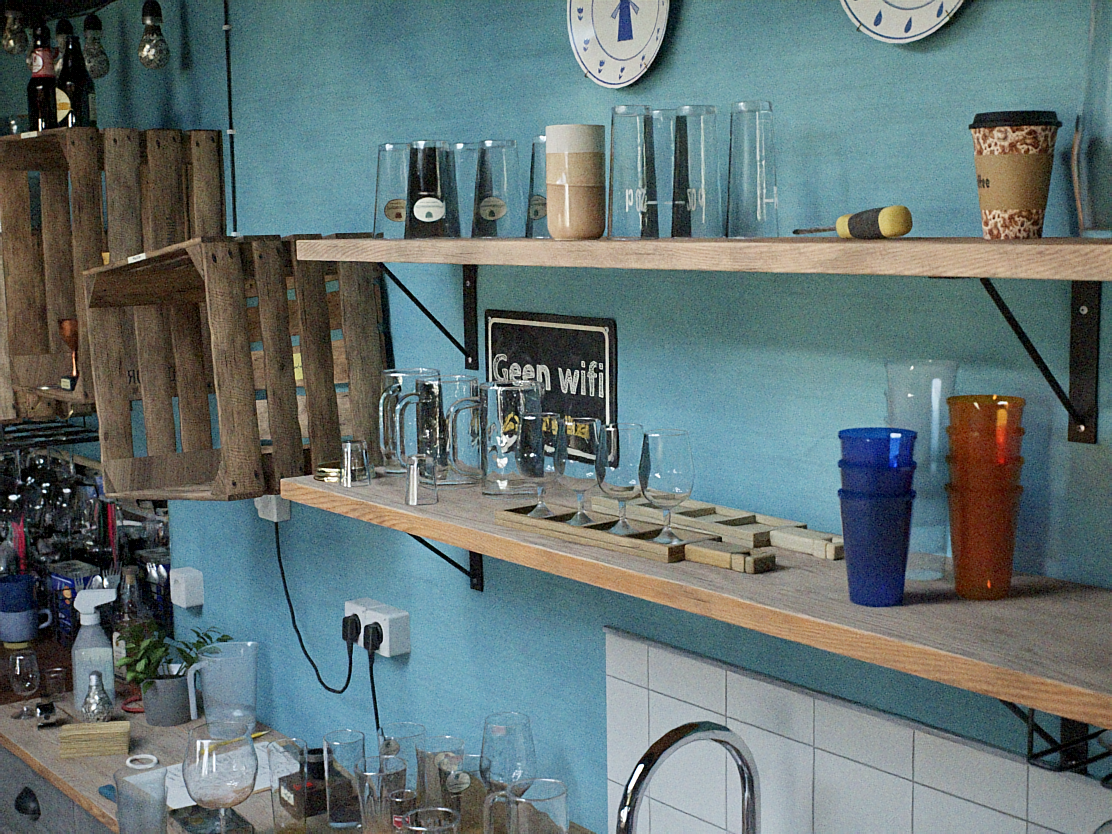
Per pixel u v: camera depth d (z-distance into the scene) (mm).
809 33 1786
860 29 1692
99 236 2857
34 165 3152
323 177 2697
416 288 2493
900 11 1664
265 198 2873
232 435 2383
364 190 2593
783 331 1860
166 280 2805
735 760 1822
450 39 2356
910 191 1691
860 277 1758
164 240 2933
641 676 2116
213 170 2979
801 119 1807
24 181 3154
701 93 1935
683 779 2066
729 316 1931
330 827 2432
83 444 3717
